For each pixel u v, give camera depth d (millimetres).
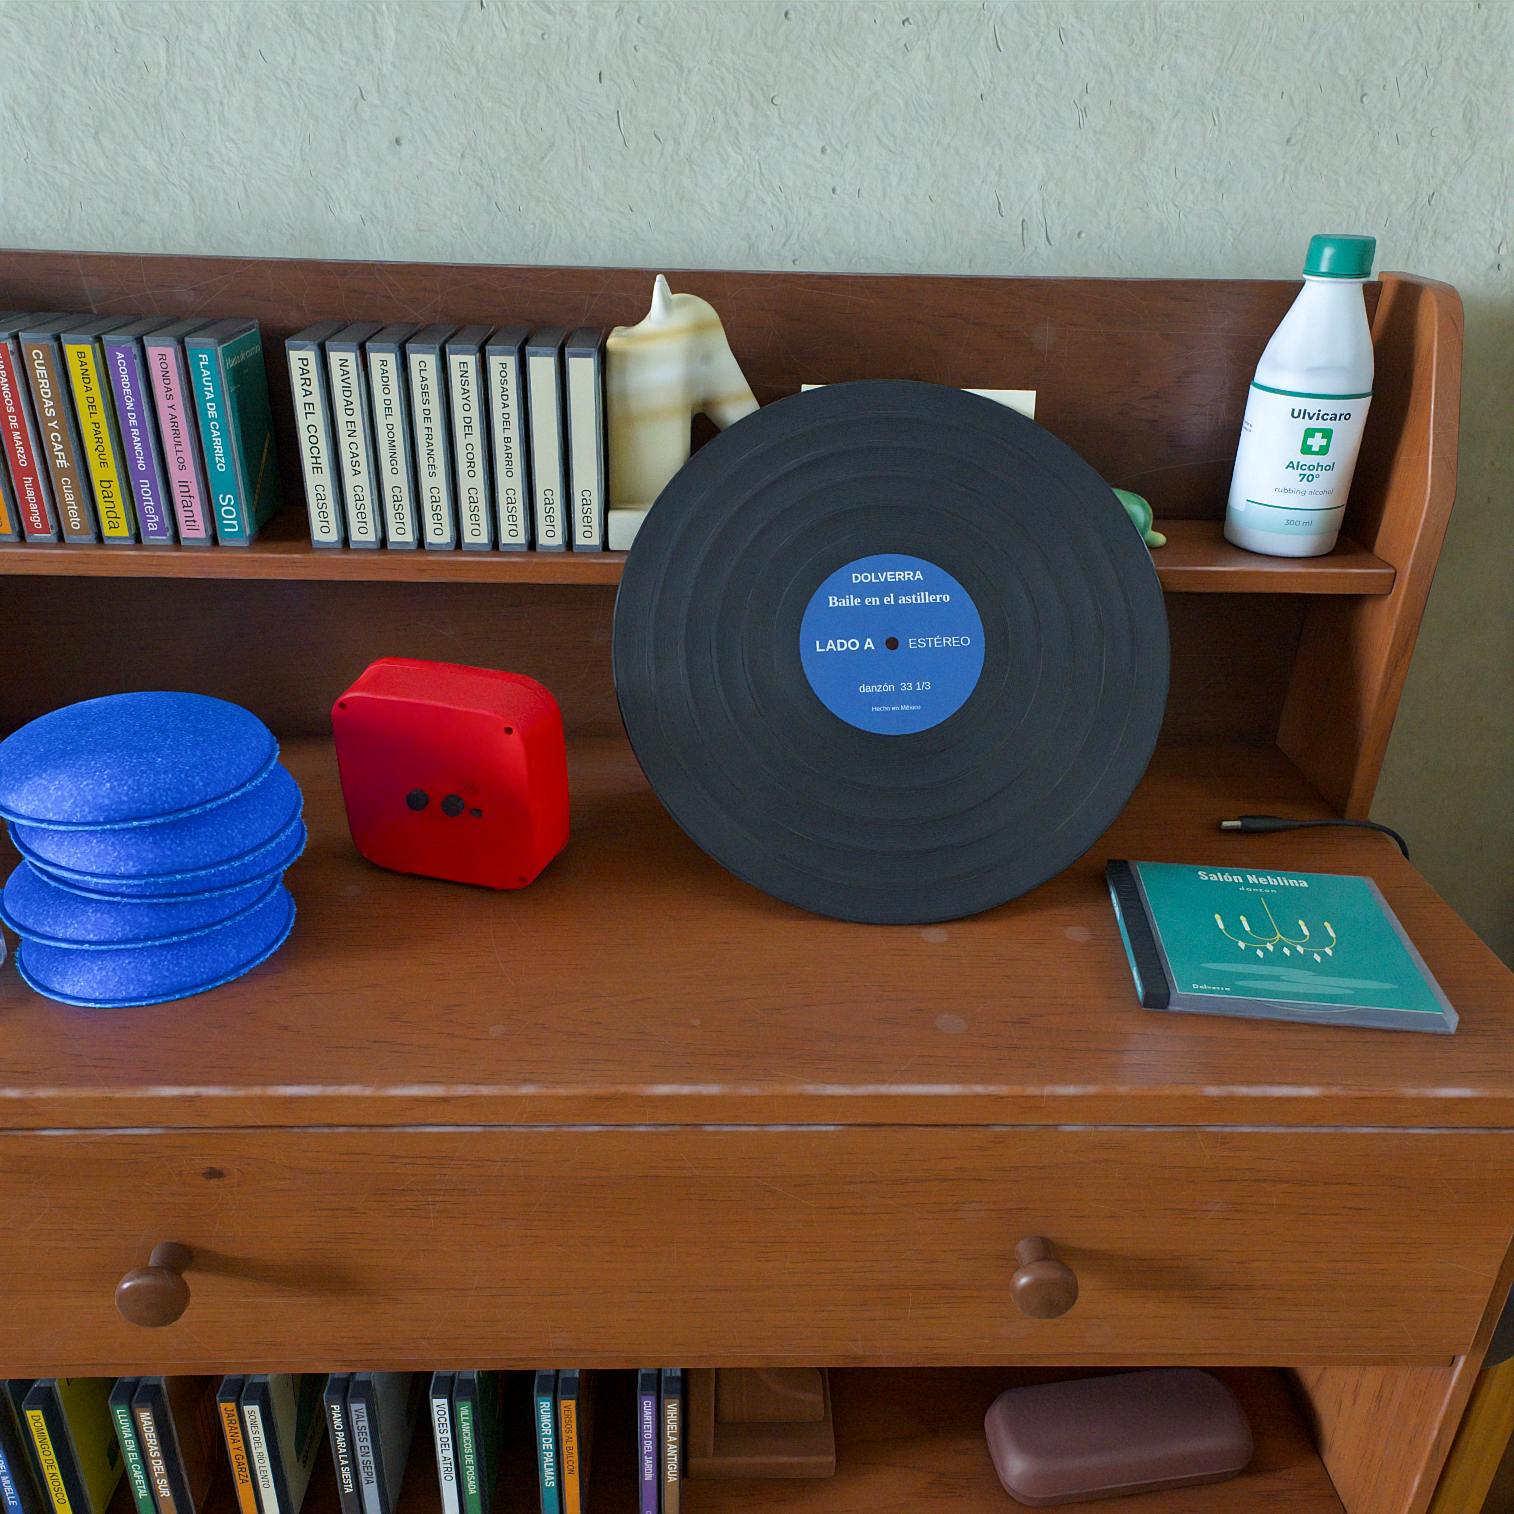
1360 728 785
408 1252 617
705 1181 603
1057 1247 627
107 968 617
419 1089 570
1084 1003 635
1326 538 756
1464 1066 601
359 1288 626
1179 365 783
